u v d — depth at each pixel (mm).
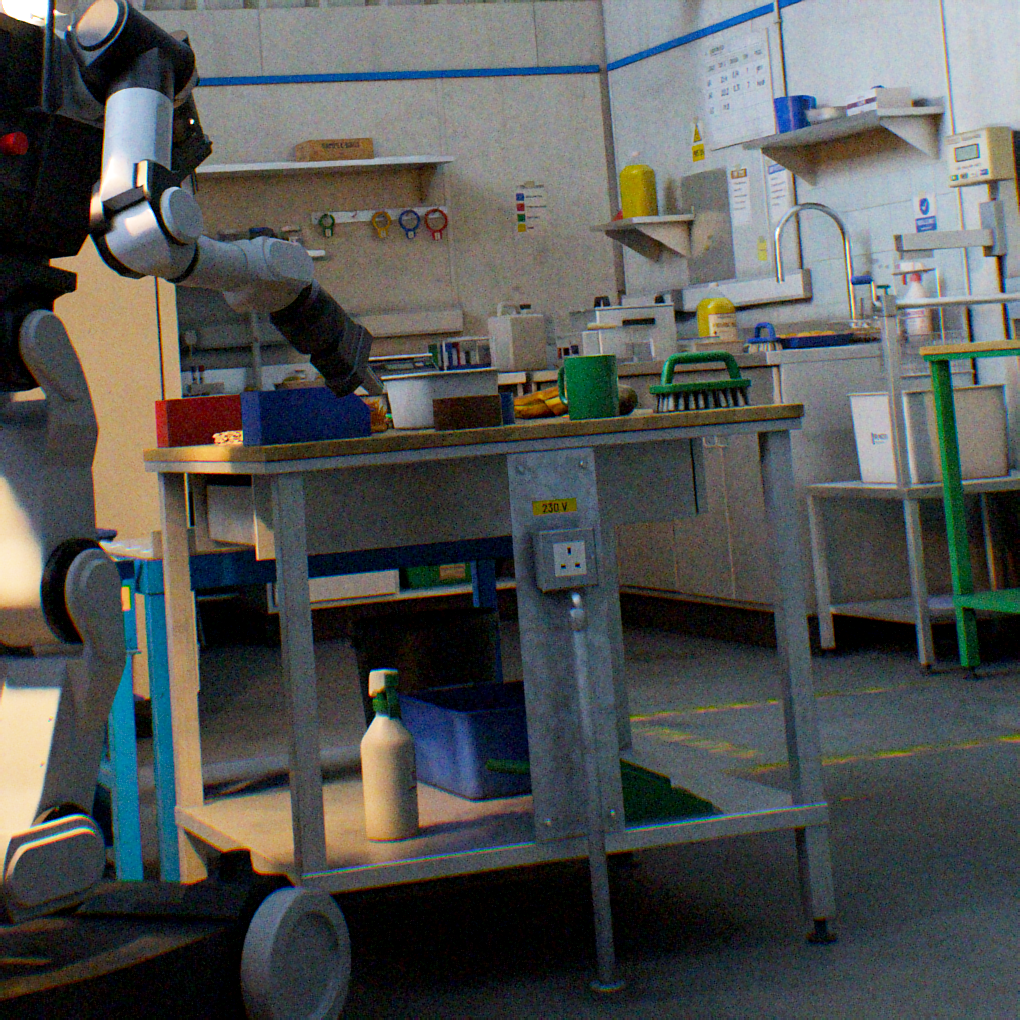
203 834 4243
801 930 4043
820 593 7629
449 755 4301
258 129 10106
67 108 3566
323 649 9018
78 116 3592
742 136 9424
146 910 3626
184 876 4396
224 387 9909
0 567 3585
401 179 10274
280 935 3515
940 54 8094
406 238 10252
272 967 3493
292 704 3718
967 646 6917
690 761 5825
